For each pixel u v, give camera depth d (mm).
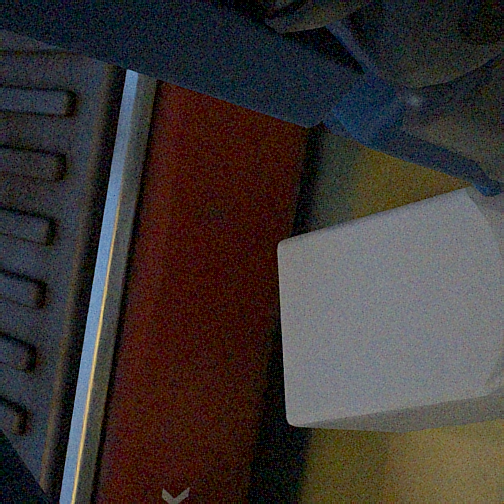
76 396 307
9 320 332
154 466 318
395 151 64
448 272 264
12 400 327
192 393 322
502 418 298
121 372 310
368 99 60
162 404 317
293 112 51
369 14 51
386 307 274
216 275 323
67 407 313
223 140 319
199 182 316
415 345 267
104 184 312
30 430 318
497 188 83
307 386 287
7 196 340
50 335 315
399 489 329
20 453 321
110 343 304
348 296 283
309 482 356
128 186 302
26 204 332
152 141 309
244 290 329
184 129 311
